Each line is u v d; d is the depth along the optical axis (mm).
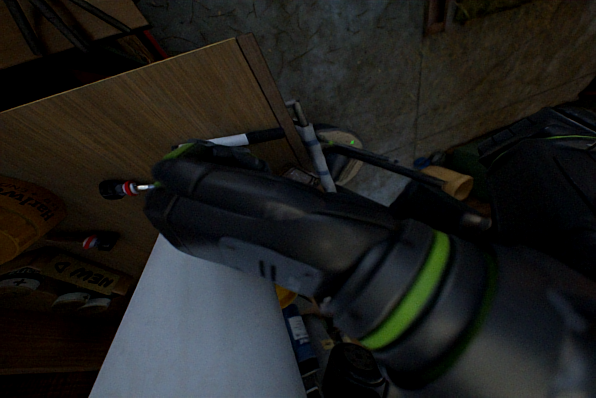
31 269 236
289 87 972
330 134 954
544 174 109
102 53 229
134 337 106
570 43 1347
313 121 1131
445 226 540
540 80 1493
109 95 180
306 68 940
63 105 175
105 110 186
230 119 226
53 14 159
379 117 1255
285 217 64
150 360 94
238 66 196
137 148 216
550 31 1233
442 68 1167
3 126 172
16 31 175
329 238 60
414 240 57
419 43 1029
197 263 147
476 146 1560
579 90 1728
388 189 1808
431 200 639
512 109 1611
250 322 118
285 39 841
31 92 613
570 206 82
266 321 126
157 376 88
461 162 1617
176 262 149
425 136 1501
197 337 102
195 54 180
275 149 270
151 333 105
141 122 201
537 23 1167
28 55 186
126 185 219
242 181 65
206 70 190
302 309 689
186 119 212
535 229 89
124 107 189
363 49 963
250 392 89
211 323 110
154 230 296
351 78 1038
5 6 165
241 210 66
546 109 194
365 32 918
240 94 213
